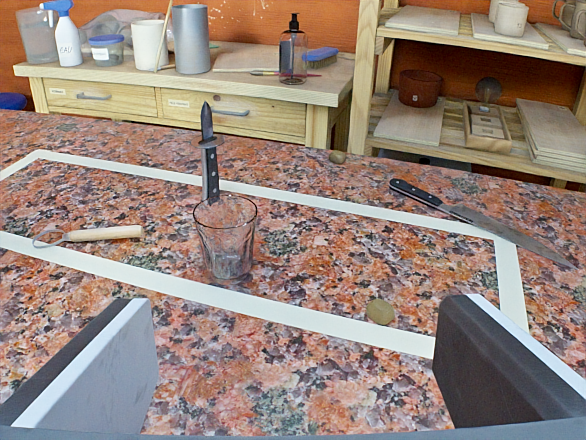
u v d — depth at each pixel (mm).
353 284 588
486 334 77
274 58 1393
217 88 1231
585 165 1063
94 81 1377
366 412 429
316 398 441
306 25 1555
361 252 646
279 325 523
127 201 745
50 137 971
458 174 866
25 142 948
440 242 672
